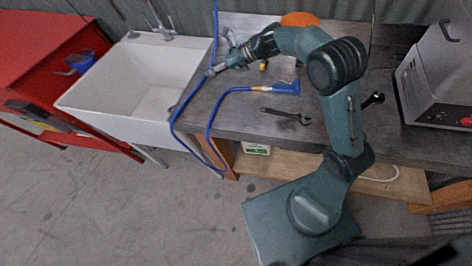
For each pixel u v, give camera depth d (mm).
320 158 1318
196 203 1425
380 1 793
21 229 1376
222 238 1299
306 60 364
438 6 775
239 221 1352
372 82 793
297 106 738
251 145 1223
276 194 541
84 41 1077
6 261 1275
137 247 1289
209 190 1474
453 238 212
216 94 784
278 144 712
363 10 825
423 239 253
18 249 1311
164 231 1333
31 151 1705
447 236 225
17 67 881
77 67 981
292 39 397
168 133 856
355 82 348
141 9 1022
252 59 535
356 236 501
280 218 508
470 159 605
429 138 648
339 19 869
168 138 918
